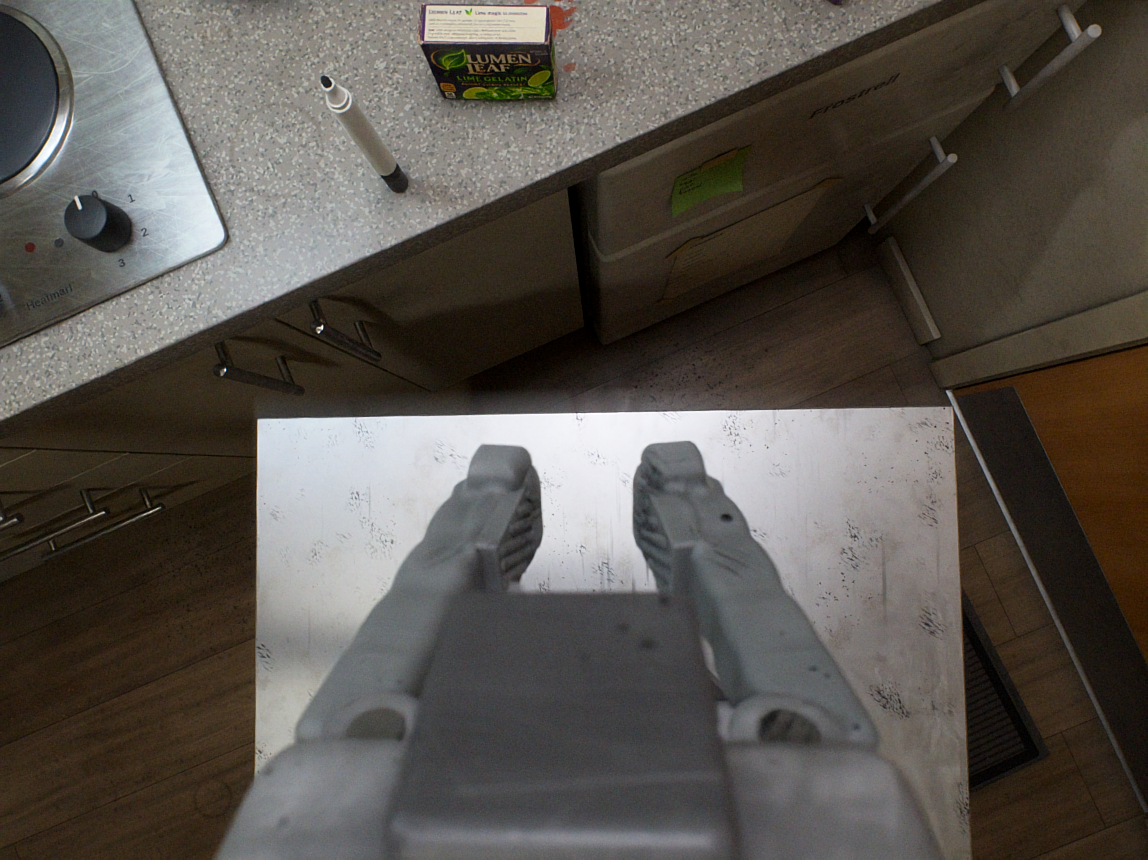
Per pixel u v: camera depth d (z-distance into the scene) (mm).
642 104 540
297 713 570
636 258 879
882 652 547
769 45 537
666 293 1153
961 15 585
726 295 1439
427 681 79
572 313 1159
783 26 537
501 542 165
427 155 548
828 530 554
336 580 573
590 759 68
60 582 1489
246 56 560
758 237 1040
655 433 565
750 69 537
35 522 1025
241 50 560
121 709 1469
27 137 552
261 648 574
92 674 1476
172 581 1475
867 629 548
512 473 182
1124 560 1108
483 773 67
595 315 1237
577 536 564
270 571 577
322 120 554
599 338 1372
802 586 553
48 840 1464
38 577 1492
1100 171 852
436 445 574
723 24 540
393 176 519
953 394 1402
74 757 1470
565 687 76
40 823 1467
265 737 571
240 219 554
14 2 567
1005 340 1139
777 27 537
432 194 546
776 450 559
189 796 1452
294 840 84
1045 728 1366
